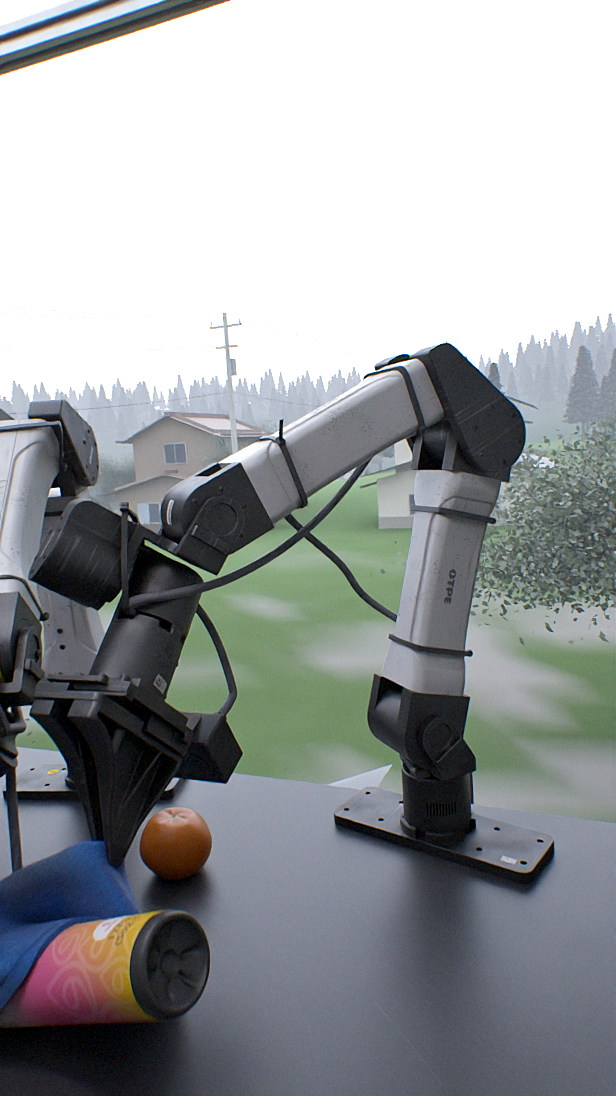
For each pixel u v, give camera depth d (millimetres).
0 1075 466
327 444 590
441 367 601
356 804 749
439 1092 432
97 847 500
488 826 692
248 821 751
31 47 788
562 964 526
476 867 643
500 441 633
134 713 518
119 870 515
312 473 586
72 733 497
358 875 646
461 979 518
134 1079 455
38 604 602
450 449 636
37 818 789
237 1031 485
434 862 658
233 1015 499
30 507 628
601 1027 471
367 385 613
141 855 653
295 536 625
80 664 782
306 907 607
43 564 509
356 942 561
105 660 518
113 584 527
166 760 540
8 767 524
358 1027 482
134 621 530
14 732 518
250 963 547
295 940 568
